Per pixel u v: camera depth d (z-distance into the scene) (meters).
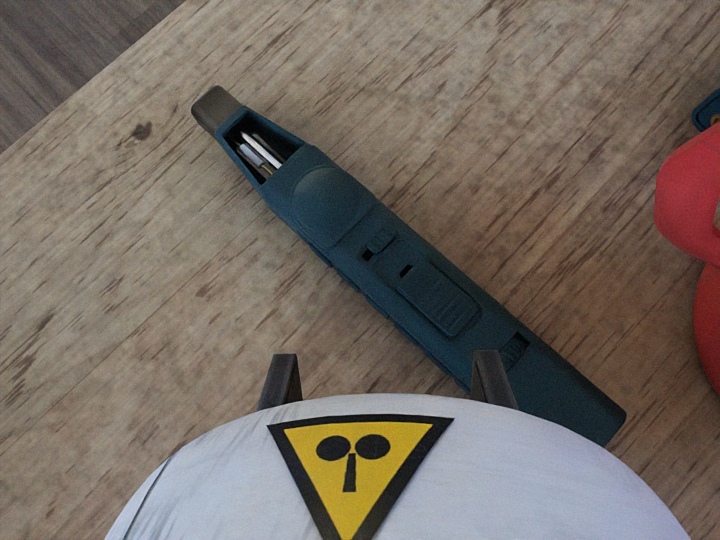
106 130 0.175
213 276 0.159
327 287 0.156
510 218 0.157
